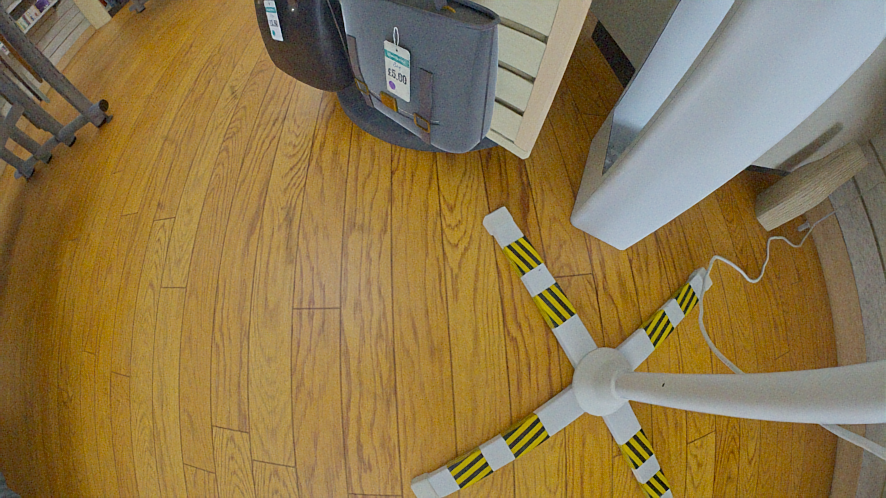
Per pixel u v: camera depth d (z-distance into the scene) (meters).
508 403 0.353
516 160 0.479
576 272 0.411
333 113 0.528
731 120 0.160
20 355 0.333
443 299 0.403
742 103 0.142
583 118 0.516
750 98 0.134
